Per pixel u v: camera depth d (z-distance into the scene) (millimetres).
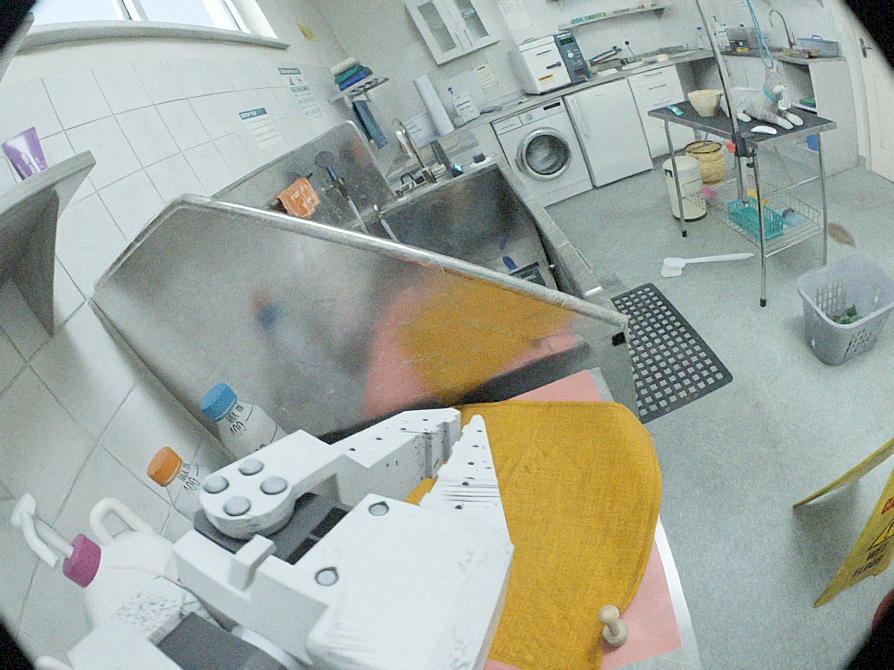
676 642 200
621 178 3010
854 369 907
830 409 894
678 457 1151
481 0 2551
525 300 444
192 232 385
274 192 1041
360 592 56
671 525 991
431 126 2924
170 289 427
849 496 659
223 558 64
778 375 1126
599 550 297
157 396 515
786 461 897
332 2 2518
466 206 1471
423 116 2870
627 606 237
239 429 406
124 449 421
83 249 431
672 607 225
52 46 321
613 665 211
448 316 456
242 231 389
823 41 1132
